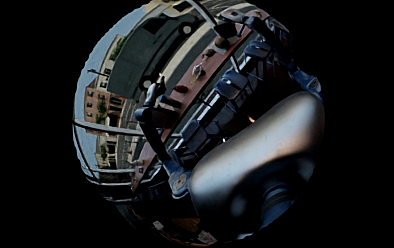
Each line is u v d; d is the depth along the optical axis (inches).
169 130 32.59
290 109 2.80
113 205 91.07
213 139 66.34
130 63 104.88
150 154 39.93
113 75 96.02
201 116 67.04
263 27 6.76
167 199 86.33
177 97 33.11
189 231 52.54
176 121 30.93
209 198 3.51
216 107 66.91
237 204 2.80
